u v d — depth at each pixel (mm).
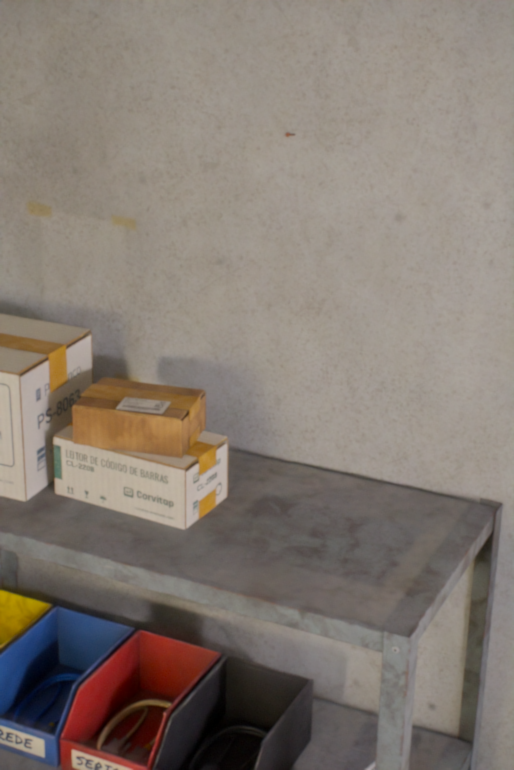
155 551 1790
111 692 2110
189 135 1956
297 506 1919
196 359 2087
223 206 1972
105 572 1777
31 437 1903
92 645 2218
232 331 2040
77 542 1808
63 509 1897
